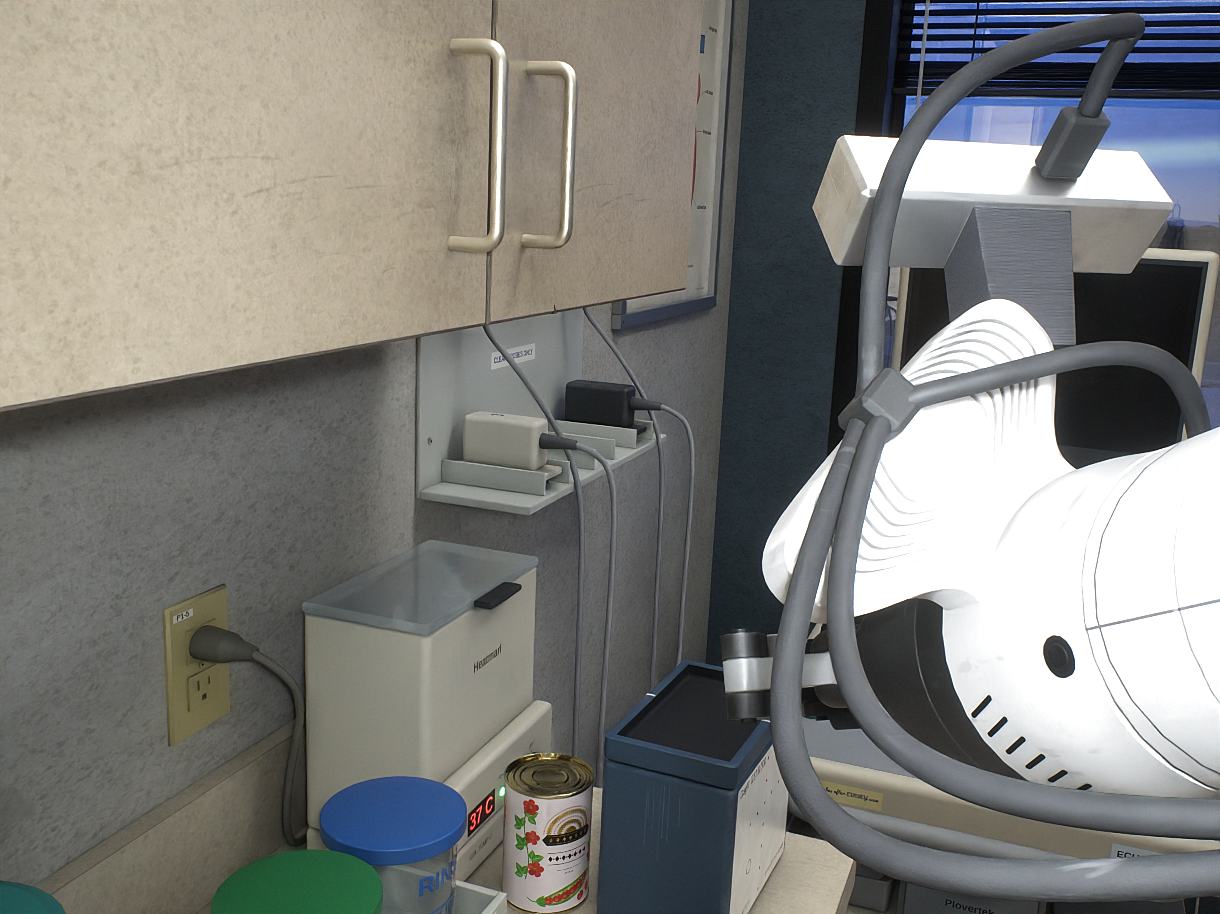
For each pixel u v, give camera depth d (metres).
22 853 0.794
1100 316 1.542
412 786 0.896
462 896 0.921
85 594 0.819
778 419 2.324
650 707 0.982
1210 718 0.196
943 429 0.258
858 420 0.252
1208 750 0.203
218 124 0.453
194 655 0.918
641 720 0.965
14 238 0.372
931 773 0.179
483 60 0.644
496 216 0.618
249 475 0.973
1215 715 0.195
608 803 0.921
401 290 0.593
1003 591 0.244
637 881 0.923
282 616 1.041
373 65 0.546
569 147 0.694
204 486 0.923
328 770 0.981
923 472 0.255
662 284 0.978
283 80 0.486
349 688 0.957
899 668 0.288
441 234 0.624
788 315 2.278
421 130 0.593
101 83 0.397
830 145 2.189
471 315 0.667
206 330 0.461
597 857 1.050
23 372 0.381
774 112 2.215
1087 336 1.552
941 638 0.267
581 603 1.323
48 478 0.776
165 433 0.875
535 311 0.747
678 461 2.121
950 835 1.229
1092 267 0.320
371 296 0.568
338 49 0.519
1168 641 0.198
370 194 0.557
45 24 0.373
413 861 0.815
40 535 0.776
